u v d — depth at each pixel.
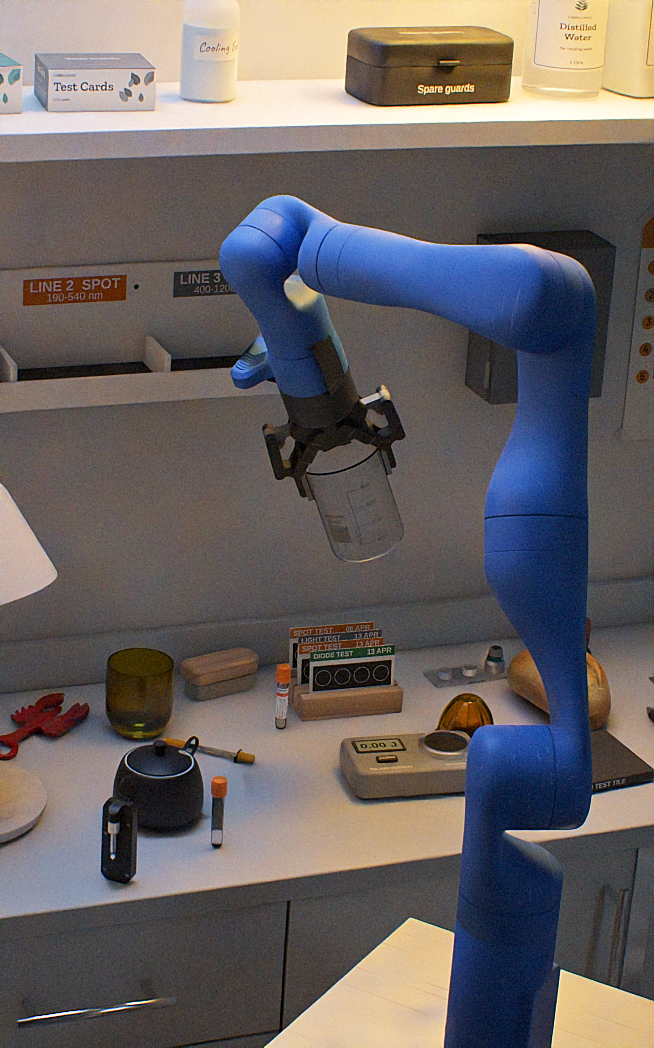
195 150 2.454
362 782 2.635
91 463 2.785
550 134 2.596
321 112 2.547
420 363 2.895
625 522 3.090
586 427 2.124
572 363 2.133
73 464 2.777
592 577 3.103
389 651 2.842
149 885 2.450
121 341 2.734
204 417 2.816
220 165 2.708
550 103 2.666
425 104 2.609
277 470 2.507
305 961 2.557
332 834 2.572
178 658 2.905
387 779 2.639
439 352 2.899
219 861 2.504
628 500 3.079
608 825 2.626
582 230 2.906
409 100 2.597
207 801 2.623
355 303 2.834
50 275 2.673
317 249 2.244
